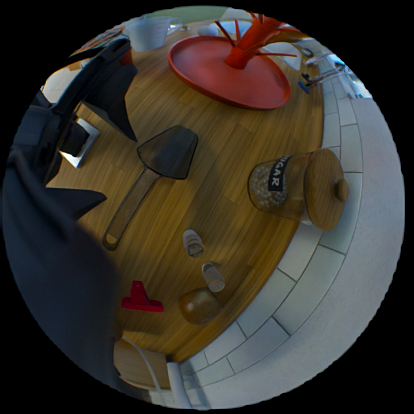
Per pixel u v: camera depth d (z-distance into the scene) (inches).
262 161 11.26
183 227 10.58
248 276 11.95
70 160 7.55
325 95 9.82
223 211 11.04
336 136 8.31
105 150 8.69
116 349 8.46
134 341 10.90
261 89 10.09
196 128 9.91
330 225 5.57
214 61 8.72
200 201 10.61
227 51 8.69
